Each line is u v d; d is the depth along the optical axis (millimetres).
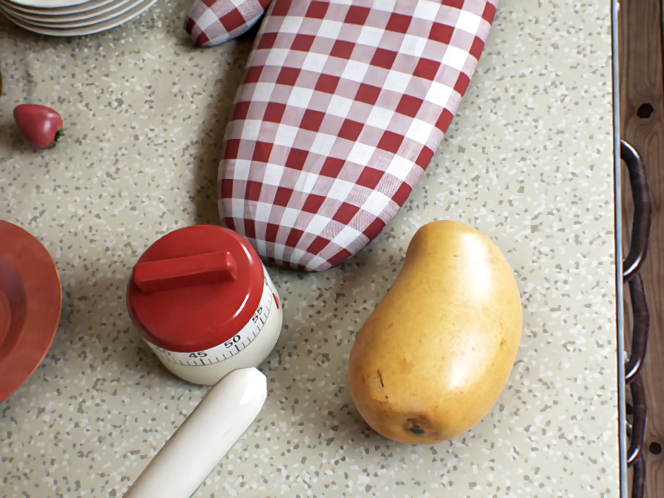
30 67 798
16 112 751
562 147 703
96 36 799
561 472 624
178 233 659
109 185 748
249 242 657
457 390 596
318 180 689
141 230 730
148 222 732
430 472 637
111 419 681
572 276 669
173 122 759
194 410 548
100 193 746
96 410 685
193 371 659
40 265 713
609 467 621
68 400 691
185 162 745
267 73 729
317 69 721
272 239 684
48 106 782
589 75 720
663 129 1707
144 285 638
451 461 637
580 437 630
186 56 779
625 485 616
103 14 774
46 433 685
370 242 700
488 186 701
